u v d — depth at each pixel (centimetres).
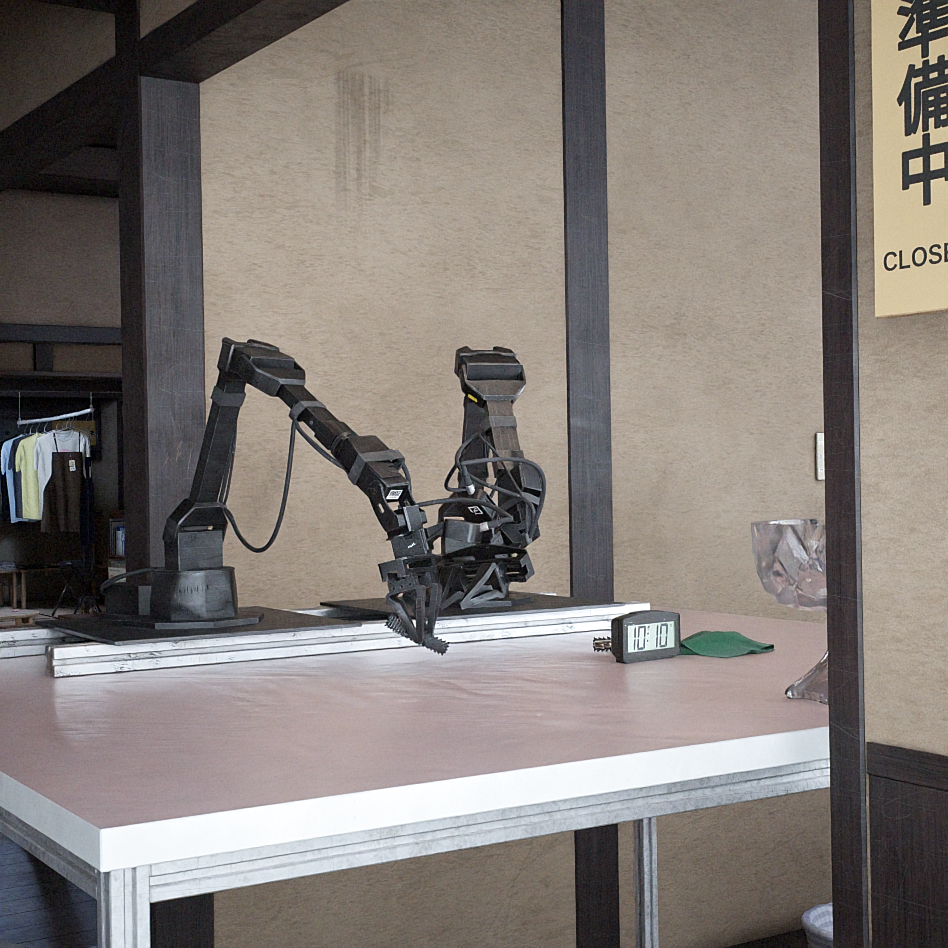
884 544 143.1
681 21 373.0
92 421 1467.7
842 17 145.9
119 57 305.7
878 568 143.8
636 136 365.2
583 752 147.9
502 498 234.4
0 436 1417.8
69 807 127.5
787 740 157.4
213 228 306.2
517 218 346.3
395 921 327.9
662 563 368.7
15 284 680.4
